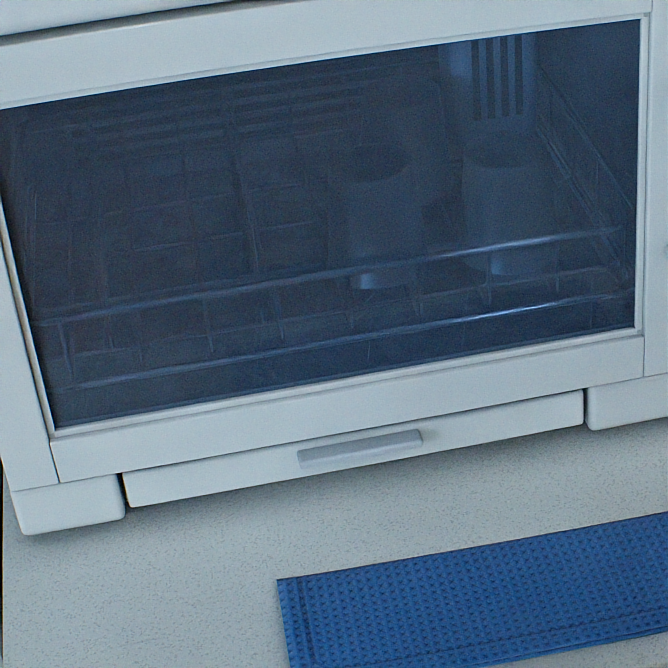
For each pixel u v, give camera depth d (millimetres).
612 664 848
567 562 912
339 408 931
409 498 967
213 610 878
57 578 896
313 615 870
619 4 844
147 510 951
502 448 1010
